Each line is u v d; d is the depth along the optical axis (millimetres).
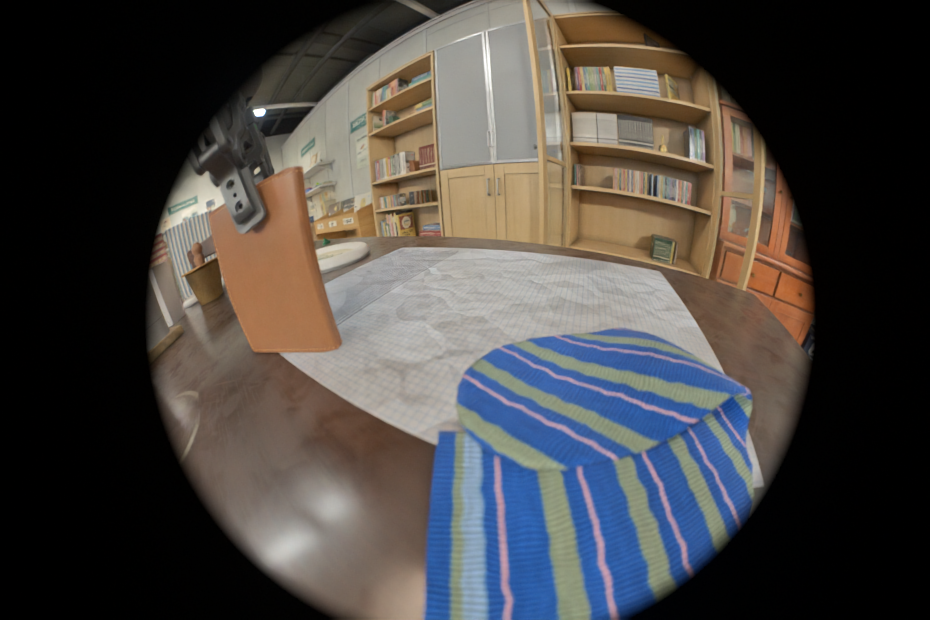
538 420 92
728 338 130
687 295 203
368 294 236
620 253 1153
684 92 599
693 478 54
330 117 2057
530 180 1175
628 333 131
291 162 3019
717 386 68
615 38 579
